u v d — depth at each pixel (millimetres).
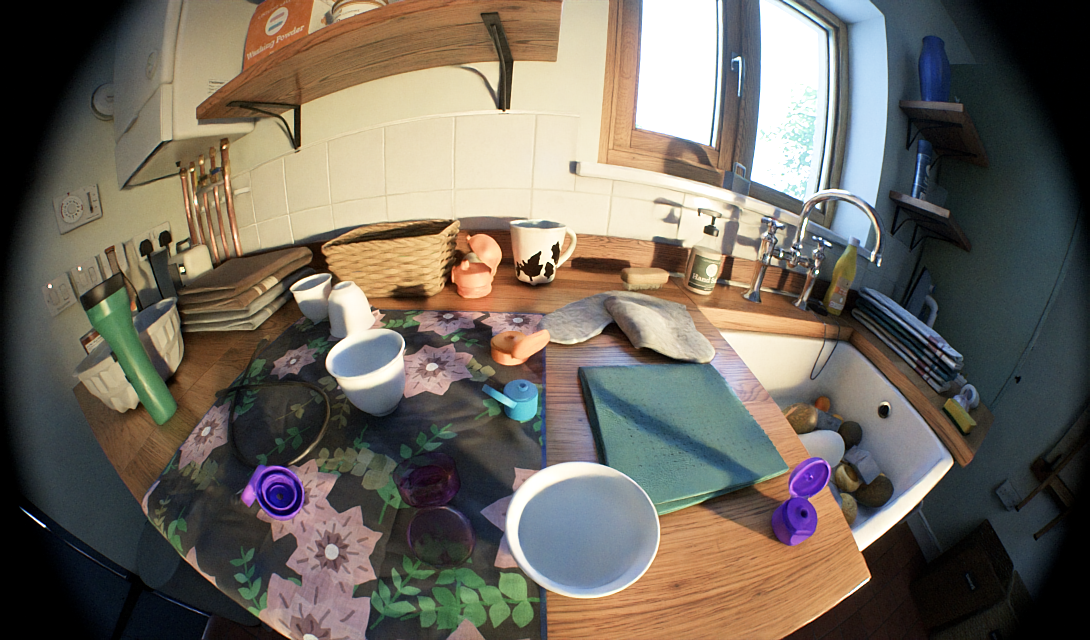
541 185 510
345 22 150
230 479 129
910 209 370
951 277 342
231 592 61
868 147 397
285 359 273
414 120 419
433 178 491
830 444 338
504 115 430
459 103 414
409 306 405
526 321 383
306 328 336
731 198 487
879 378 396
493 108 425
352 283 323
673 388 274
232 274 323
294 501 129
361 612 93
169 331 180
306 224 510
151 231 254
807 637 405
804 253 560
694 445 213
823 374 553
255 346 288
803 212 424
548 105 426
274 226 496
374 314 369
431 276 415
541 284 497
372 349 237
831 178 571
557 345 342
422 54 293
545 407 257
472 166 484
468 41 272
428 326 358
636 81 514
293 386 238
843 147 493
